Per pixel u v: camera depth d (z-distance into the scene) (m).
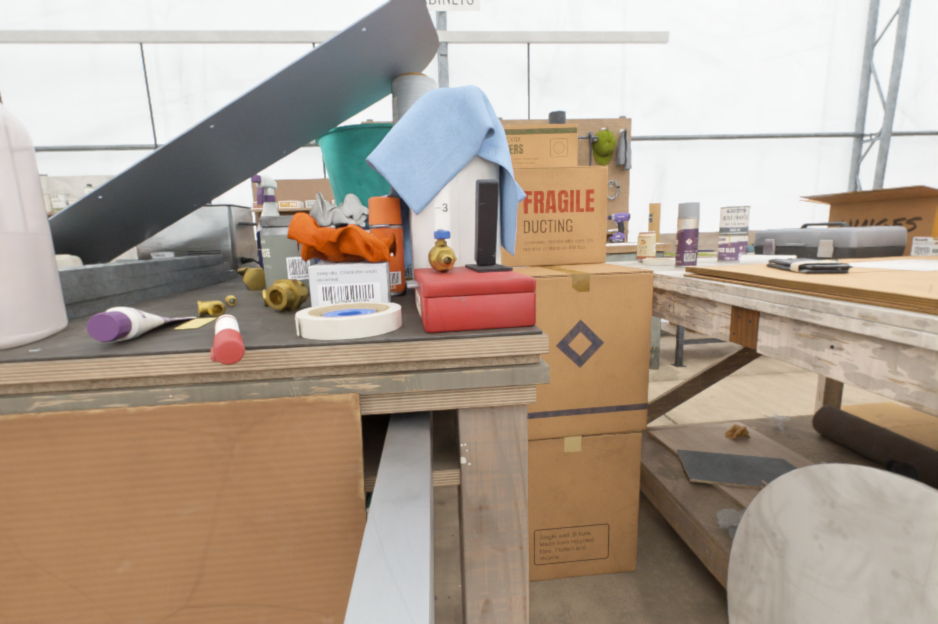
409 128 0.558
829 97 3.892
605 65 3.683
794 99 3.868
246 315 0.546
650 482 1.475
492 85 3.631
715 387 2.755
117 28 3.332
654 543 1.414
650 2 3.627
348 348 0.389
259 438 0.384
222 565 0.386
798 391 2.643
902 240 1.258
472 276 0.448
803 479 0.817
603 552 1.281
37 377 0.370
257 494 0.386
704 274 1.124
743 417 2.314
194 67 3.420
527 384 0.412
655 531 1.470
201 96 3.459
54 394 0.379
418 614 0.206
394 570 0.234
